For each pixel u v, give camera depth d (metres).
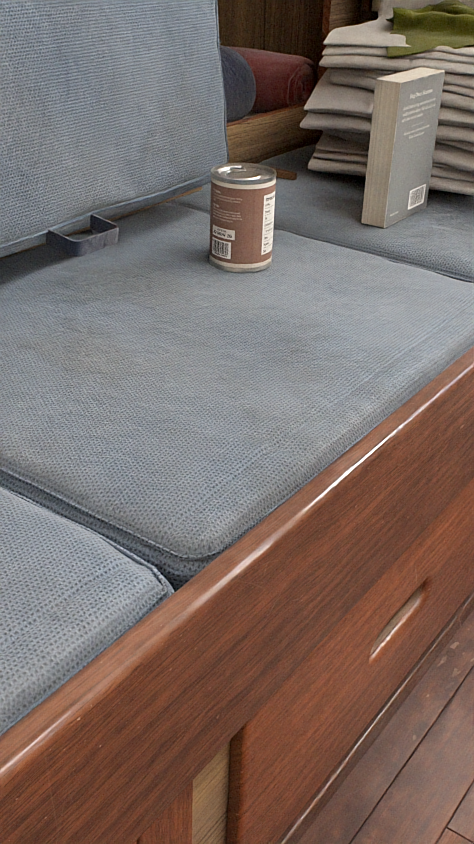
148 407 0.820
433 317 1.022
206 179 1.242
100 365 0.887
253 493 0.724
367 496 0.756
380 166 1.231
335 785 0.997
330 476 0.710
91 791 0.540
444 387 0.844
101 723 0.525
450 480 0.932
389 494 0.798
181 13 1.119
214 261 1.117
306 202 1.358
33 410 0.814
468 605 1.238
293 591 0.692
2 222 0.965
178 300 1.034
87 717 0.511
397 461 0.788
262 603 0.653
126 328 0.968
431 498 0.899
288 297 1.052
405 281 1.102
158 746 0.592
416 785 1.021
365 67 1.381
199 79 1.169
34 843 0.507
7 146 0.950
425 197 1.338
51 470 0.744
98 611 0.599
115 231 1.050
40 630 0.579
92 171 1.054
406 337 0.973
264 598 0.653
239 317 0.999
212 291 1.056
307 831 0.967
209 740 0.653
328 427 0.812
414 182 1.293
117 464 0.744
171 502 0.707
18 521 0.672
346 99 1.404
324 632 0.774
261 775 0.791
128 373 0.875
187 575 0.670
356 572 0.792
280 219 1.309
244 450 0.765
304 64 1.749
